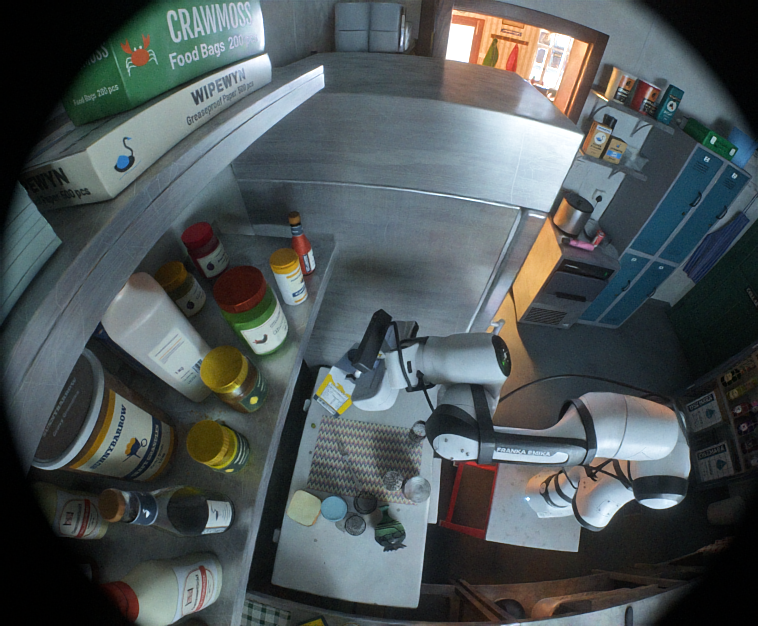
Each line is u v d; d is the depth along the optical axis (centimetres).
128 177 12.7
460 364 45.3
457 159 46.3
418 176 50.1
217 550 28.4
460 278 70.5
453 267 67.8
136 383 40.1
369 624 64.2
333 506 82.6
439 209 55.4
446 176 49.3
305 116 42.2
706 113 113.3
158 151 14.6
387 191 53.4
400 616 109.5
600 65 117.6
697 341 217.4
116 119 12.0
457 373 46.0
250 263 57.0
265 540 103.6
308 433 104.2
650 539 140.3
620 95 112.5
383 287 76.8
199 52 15.9
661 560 129.7
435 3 108.7
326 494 92.1
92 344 31.8
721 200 120.8
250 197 56.9
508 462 40.5
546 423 194.6
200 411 39.1
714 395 164.7
